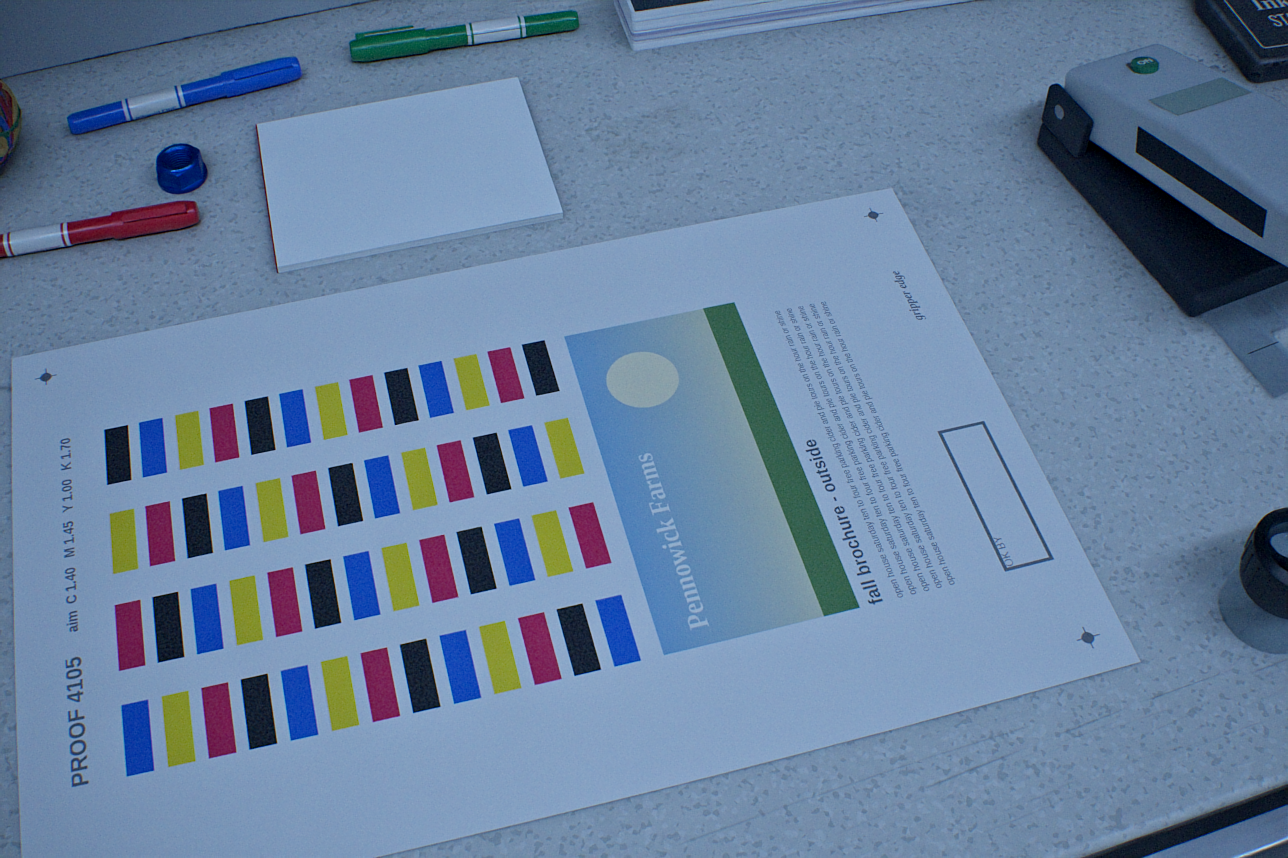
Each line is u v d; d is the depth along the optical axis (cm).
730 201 75.8
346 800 55.5
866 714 57.9
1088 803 55.6
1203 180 67.7
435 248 73.6
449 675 58.9
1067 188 76.6
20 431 66.3
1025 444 66.2
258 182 76.6
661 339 69.9
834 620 60.6
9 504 63.9
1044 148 77.9
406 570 61.9
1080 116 74.1
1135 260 73.4
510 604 61.0
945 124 79.6
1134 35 84.8
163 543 62.6
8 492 64.3
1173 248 71.7
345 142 77.9
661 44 83.4
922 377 68.5
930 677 58.9
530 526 63.3
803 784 56.2
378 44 81.8
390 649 59.6
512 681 58.8
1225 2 84.4
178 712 57.7
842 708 58.1
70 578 61.5
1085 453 66.0
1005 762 56.7
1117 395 68.1
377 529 63.2
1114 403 67.8
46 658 59.1
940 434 66.5
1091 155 75.8
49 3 79.6
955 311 71.1
